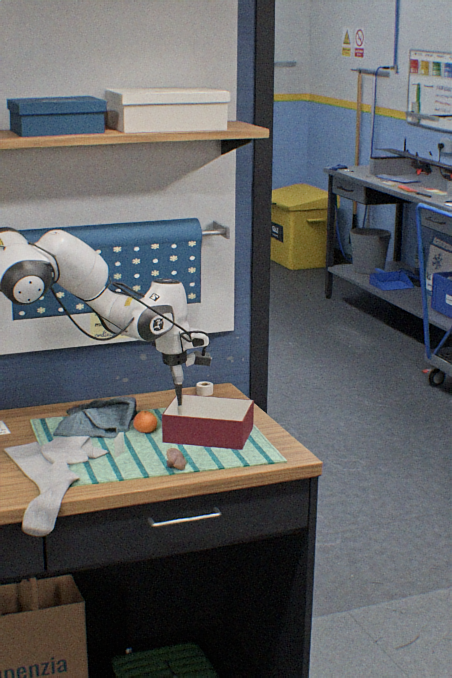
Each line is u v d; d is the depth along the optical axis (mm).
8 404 2860
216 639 3201
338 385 5733
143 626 3191
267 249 3005
